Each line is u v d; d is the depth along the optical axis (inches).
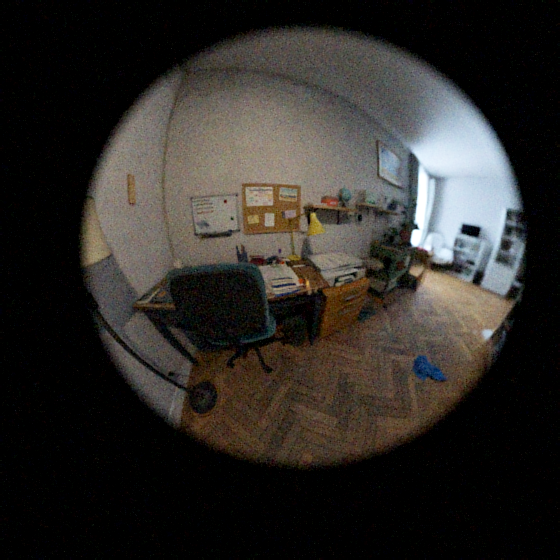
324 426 9.29
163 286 15.27
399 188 55.73
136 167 8.65
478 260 40.40
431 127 24.72
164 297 12.72
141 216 12.90
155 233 17.78
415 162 47.51
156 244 18.12
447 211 70.10
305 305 44.33
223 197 27.22
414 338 27.26
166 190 19.42
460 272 56.30
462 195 51.95
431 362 16.30
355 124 33.96
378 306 45.55
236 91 16.39
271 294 20.12
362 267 34.23
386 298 53.26
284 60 11.88
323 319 29.92
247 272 13.90
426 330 28.35
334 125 31.55
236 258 33.86
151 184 14.33
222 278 12.59
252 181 29.32
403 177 55.21
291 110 25.03
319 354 29.13
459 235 57.50
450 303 36.26
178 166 19.01
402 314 40.36
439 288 51.35
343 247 49.24
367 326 38.25
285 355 28.62
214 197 26.18
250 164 27.49
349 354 28.09
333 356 28.09
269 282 23.26
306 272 28.91
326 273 31.00
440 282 57.43
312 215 27.03
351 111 31.22
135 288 10.27
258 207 31.83
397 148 46.96
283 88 20.59
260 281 15.21
